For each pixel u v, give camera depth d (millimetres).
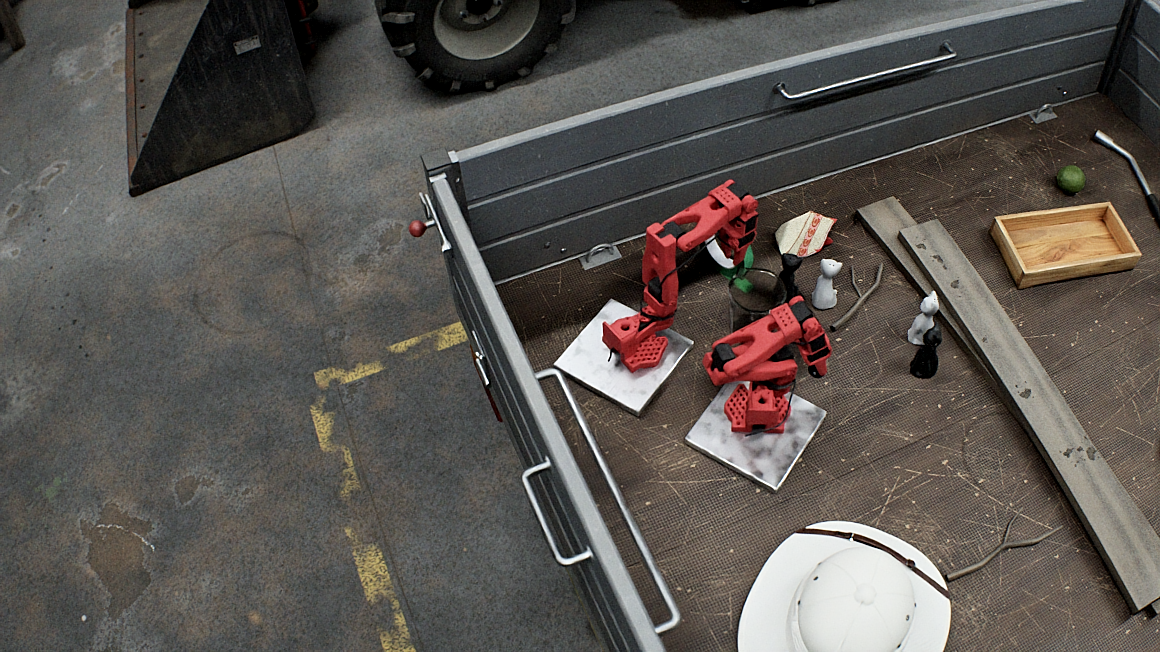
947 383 1618
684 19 3201
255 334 2452
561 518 1348
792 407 1588
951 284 1695
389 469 2195
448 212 1469
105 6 3584
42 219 2789
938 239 1763
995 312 1652
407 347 2405
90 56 3351
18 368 2419
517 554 2056
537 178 1639
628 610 1077
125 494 2168
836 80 1734
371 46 3196
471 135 2875
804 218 1752
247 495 2162
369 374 2359
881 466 1529
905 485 1504
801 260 1658
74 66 3321
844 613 1247
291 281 2557
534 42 2903
